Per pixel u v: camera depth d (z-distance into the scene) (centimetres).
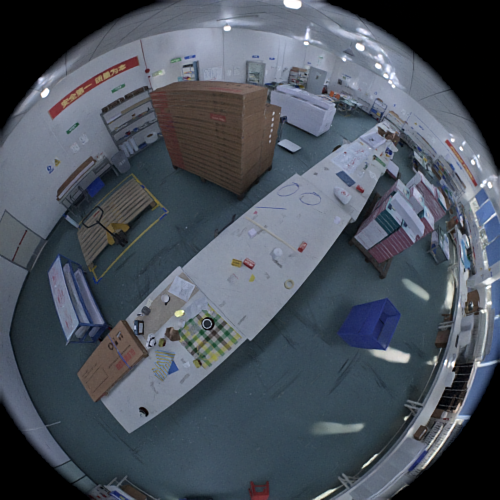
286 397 217.4
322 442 178.7
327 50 289.9
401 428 149.5
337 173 268.4
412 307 258.2
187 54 203.7
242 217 229.7
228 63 301.3
